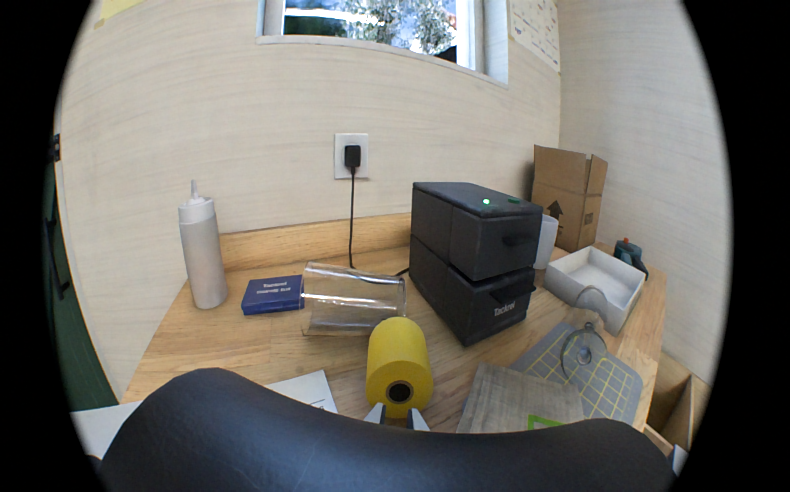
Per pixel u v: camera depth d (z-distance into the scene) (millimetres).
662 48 330
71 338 243
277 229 488
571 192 582
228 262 453
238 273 457
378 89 530
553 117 846
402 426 208
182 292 362
